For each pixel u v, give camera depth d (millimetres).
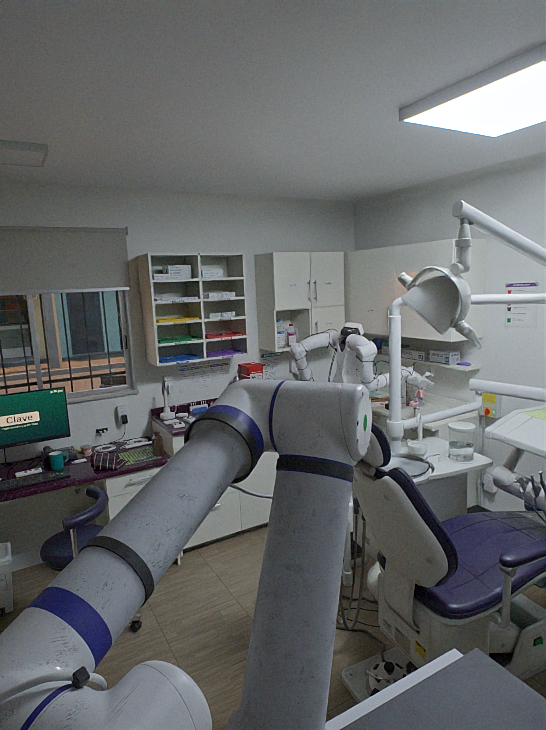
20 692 408
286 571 725
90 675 434
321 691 691
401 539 1764
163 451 3101
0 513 3093
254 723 673
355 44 1377
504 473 2290
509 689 1147
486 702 1115
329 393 805
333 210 4118
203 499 676
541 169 2777
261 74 1548
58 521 3300
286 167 2810
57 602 493
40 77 1502
